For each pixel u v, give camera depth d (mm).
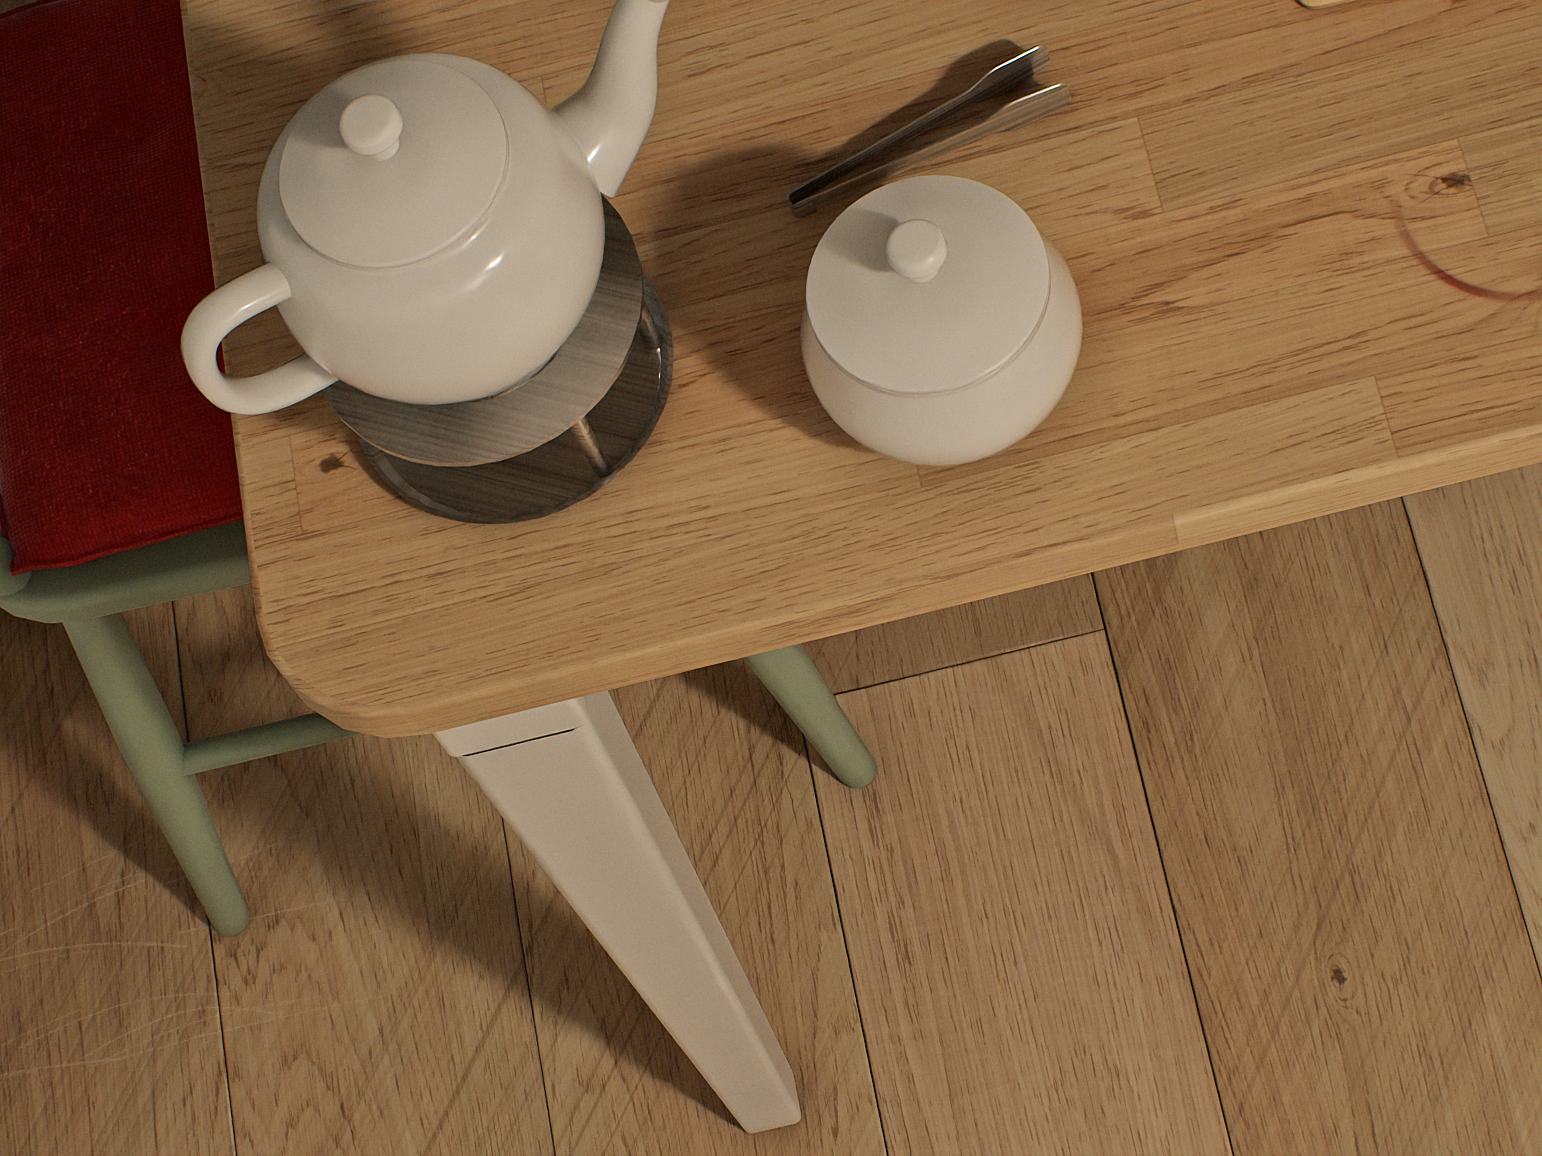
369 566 1282
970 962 1960
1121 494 1233
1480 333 1231
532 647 1255
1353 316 1244
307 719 1871
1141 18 1312
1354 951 1918
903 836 1998
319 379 1210
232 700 2120
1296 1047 1903
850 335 1190
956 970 1959
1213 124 1287
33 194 1715
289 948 2046
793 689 1891
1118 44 1309
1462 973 1901
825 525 1252
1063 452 1245
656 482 1272
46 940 2079
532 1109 1976
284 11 1392
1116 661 2016
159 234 1688
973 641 2039
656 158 1329
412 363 1159
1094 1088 1916
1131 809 1978
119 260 1686
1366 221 1258
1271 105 1285
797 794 2022
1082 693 2012
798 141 1320
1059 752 2000
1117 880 1962
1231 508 1224
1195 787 1976
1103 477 1238
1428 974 1905
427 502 1281
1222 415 1238
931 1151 1920
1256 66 1293
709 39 1346
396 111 1125
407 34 1376
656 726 2057
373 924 2042
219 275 1347
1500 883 1918
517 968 2012
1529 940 1903
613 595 1257
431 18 1376
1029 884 1971
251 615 2142
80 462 1645
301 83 1376
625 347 1226
